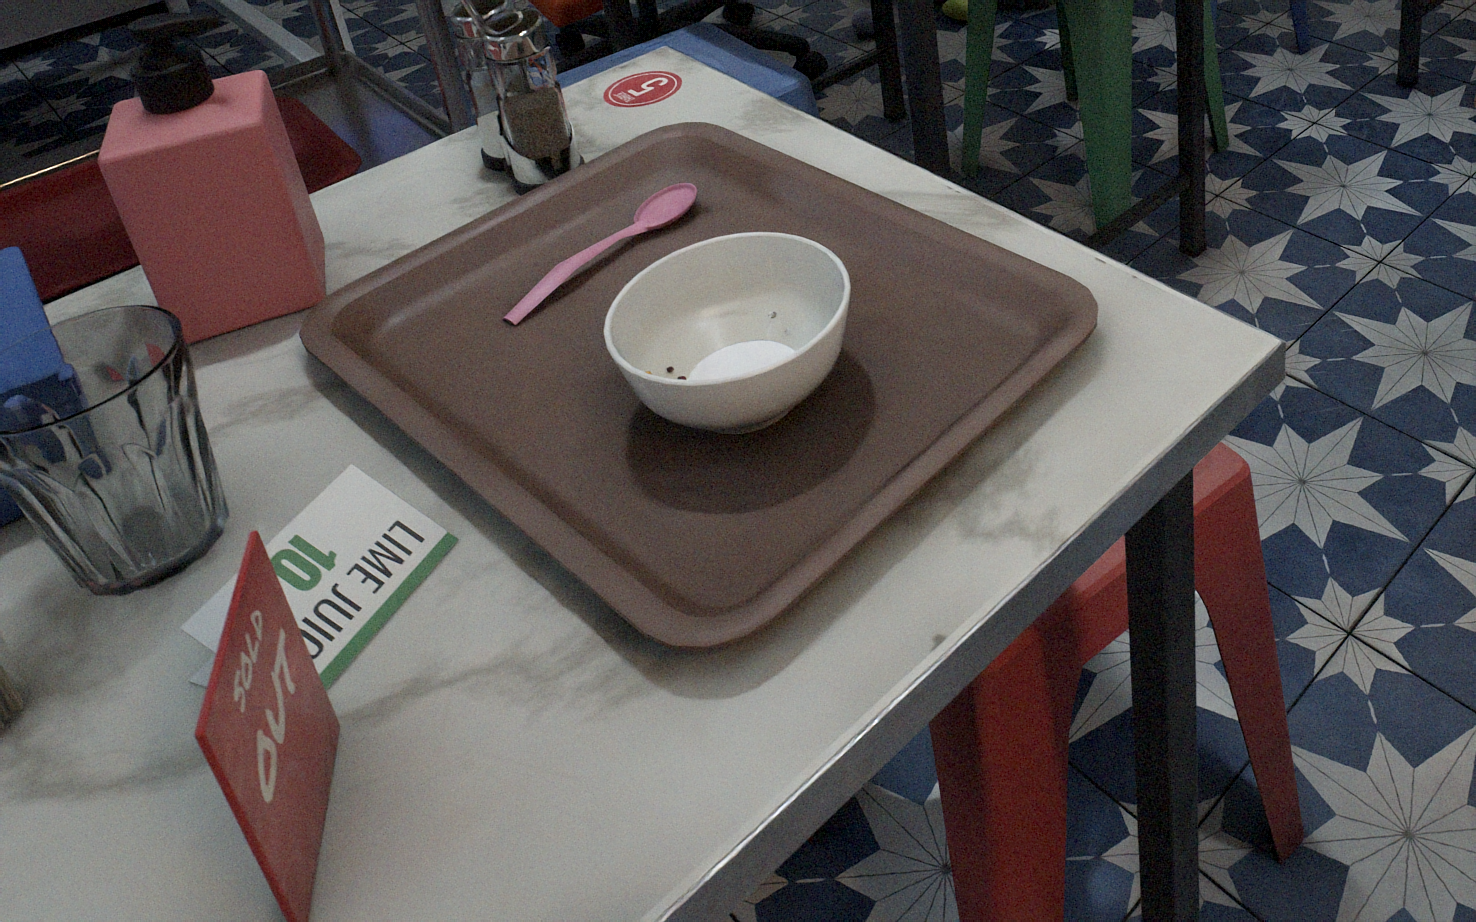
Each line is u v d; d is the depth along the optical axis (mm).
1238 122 2349
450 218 837
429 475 627
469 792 477
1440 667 1321
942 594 546
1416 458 1582
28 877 458
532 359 699
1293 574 1436
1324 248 1985
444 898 443
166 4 2973
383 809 473
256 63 2828
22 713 519
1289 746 1119
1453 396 1676
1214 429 644
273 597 463
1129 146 2037
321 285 757
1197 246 1977
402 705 512
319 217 848
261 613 450
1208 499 966
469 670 525
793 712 500
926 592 547
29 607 568
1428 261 1940
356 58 1680
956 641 525
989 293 720
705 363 672
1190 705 787
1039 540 569
